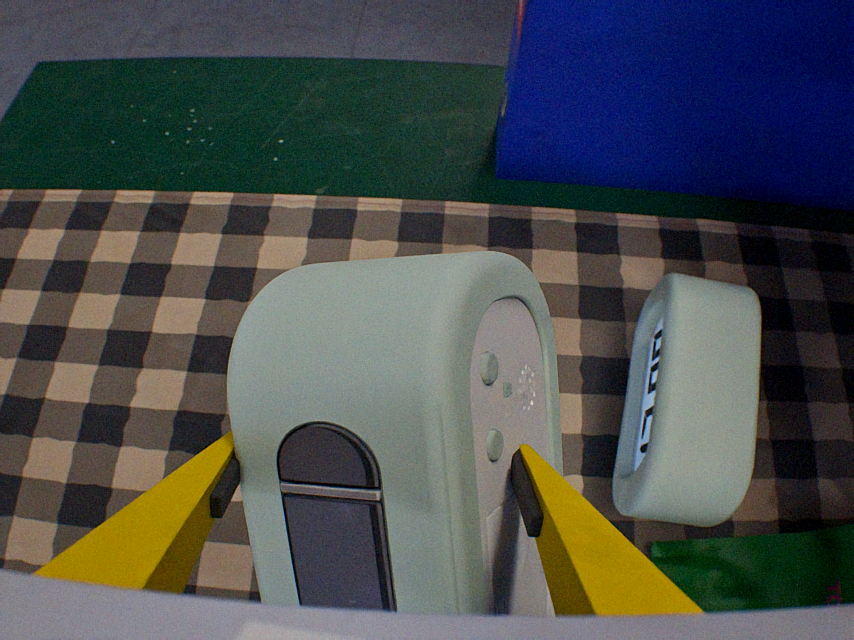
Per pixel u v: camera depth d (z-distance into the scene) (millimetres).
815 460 352
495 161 444
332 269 137
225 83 473
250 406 124
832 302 402
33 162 434
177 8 1710
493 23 1702
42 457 336
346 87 473
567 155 409
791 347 386
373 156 442
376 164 439
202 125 452
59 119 454
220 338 375
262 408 123
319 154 441
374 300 122
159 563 86
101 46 1630
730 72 330
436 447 112
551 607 166
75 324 375
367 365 116
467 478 117
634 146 396
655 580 92
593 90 353
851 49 303
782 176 411
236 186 427
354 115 460
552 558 108
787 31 299
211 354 370
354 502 117
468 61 1621
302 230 411
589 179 431
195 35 1651
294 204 420
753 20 295
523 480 130
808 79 328
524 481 130
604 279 402
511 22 1708
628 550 101
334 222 414
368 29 1672
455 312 116
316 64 485
